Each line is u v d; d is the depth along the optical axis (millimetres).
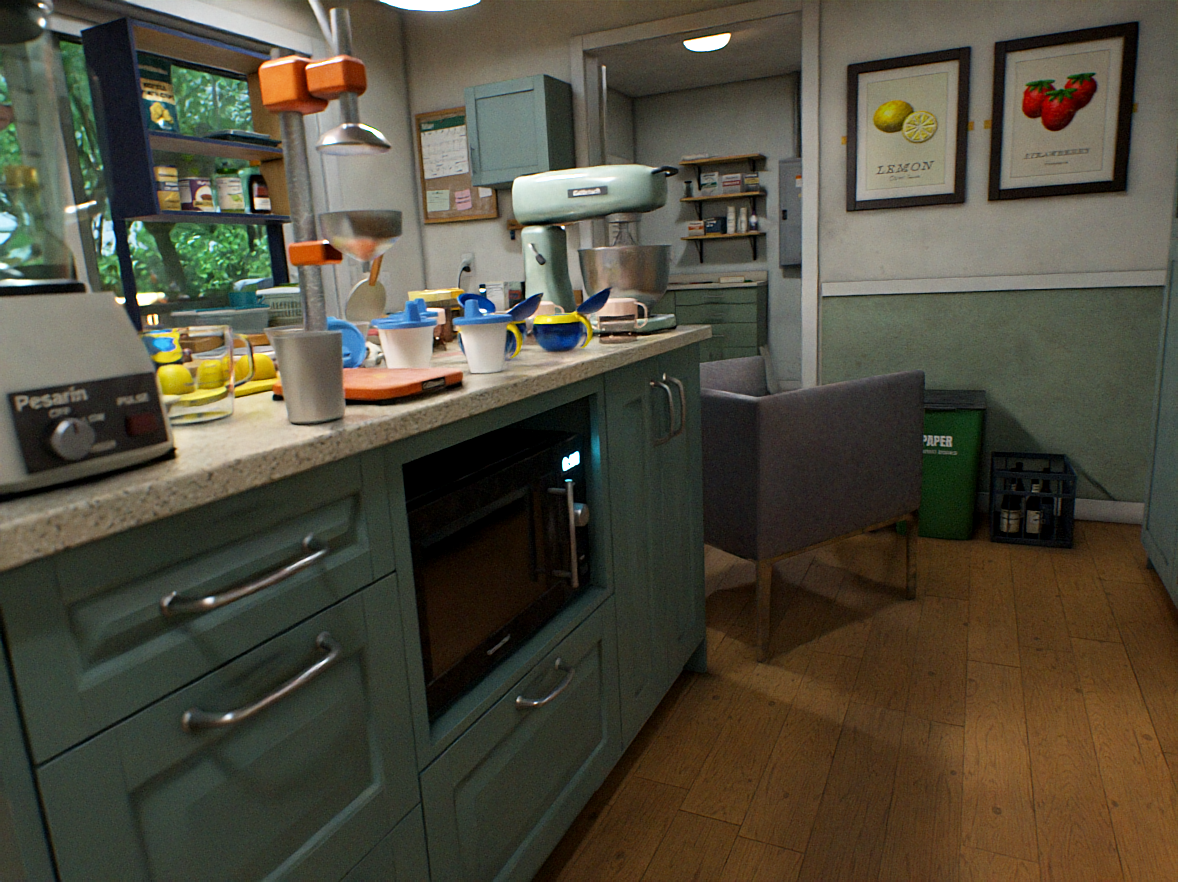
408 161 4069
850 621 2361
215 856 728
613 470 1502
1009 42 2885
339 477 850
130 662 646
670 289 6431
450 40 3884
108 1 2646
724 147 6361
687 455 1911
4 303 598
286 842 810
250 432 827
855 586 2610
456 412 998
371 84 3799
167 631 682
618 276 1730
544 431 1459
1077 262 2955
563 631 1348
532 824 1288
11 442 592
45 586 582
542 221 1833
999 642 2185
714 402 2117
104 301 668
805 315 3409
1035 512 2898
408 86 4040
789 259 6210
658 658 1771
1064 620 2293
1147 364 2925
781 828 1516
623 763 1743
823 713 1892
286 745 800
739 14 3271
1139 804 1525
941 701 1915
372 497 898
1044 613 2343
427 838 1021
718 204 6477
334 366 853
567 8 3596
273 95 995
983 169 3024
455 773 1072
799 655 2176
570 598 1469
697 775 1688
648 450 1662
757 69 5849
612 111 6260
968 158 3037
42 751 584
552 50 3669
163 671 672
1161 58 2724
